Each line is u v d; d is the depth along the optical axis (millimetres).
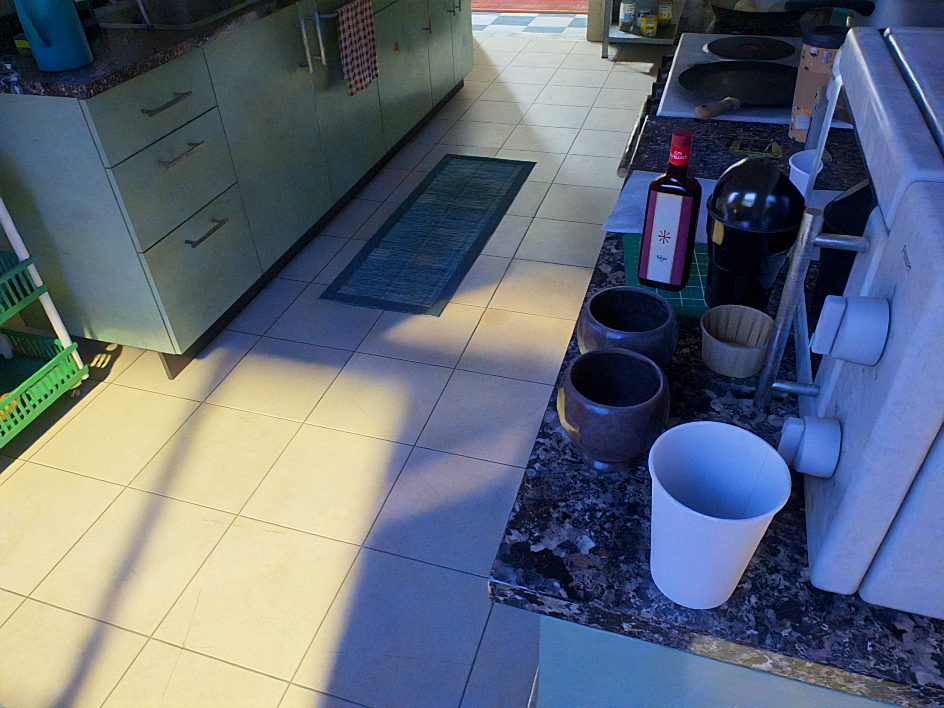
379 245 2694
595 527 542
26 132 1679
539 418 1904
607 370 598
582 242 2647
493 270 2517
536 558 522
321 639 1423
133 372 2145
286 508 1697
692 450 482
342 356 2160
